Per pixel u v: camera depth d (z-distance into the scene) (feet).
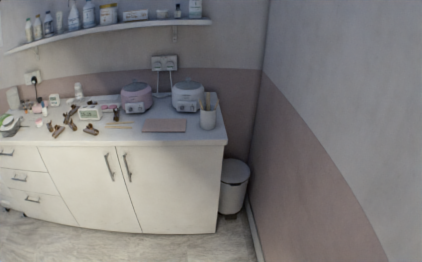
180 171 3.564
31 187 3.551
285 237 3.224
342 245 1.776
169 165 3.472
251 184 5.377
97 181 3.552
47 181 3.477
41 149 3.048
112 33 3.671
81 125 3.328
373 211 1.426
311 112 2.582
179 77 4.369
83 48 3.724
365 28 1.428
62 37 2.998
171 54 4.084
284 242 3.241
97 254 4.182
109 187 3.654
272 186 3.947
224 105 4.826
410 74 1.029
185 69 4.287
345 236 1.757
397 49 1.113
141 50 3.959
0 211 4.234
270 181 4.059
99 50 3.816
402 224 1.060
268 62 4.018
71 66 3.883
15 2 2.643
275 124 3.815
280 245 3.390
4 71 3.491
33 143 2.885
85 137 3.062
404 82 1.103
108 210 4.030
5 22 2.815
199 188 3.830
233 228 5.218
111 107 3.740
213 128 3.412
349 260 1.606
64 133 3.111
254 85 4.621
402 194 1.121
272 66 3.828
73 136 3.062
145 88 3.640
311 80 2.529
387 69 1.267
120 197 3.820
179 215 4.239
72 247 4.159
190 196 3.931
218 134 3.306
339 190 1.969
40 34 3.035
